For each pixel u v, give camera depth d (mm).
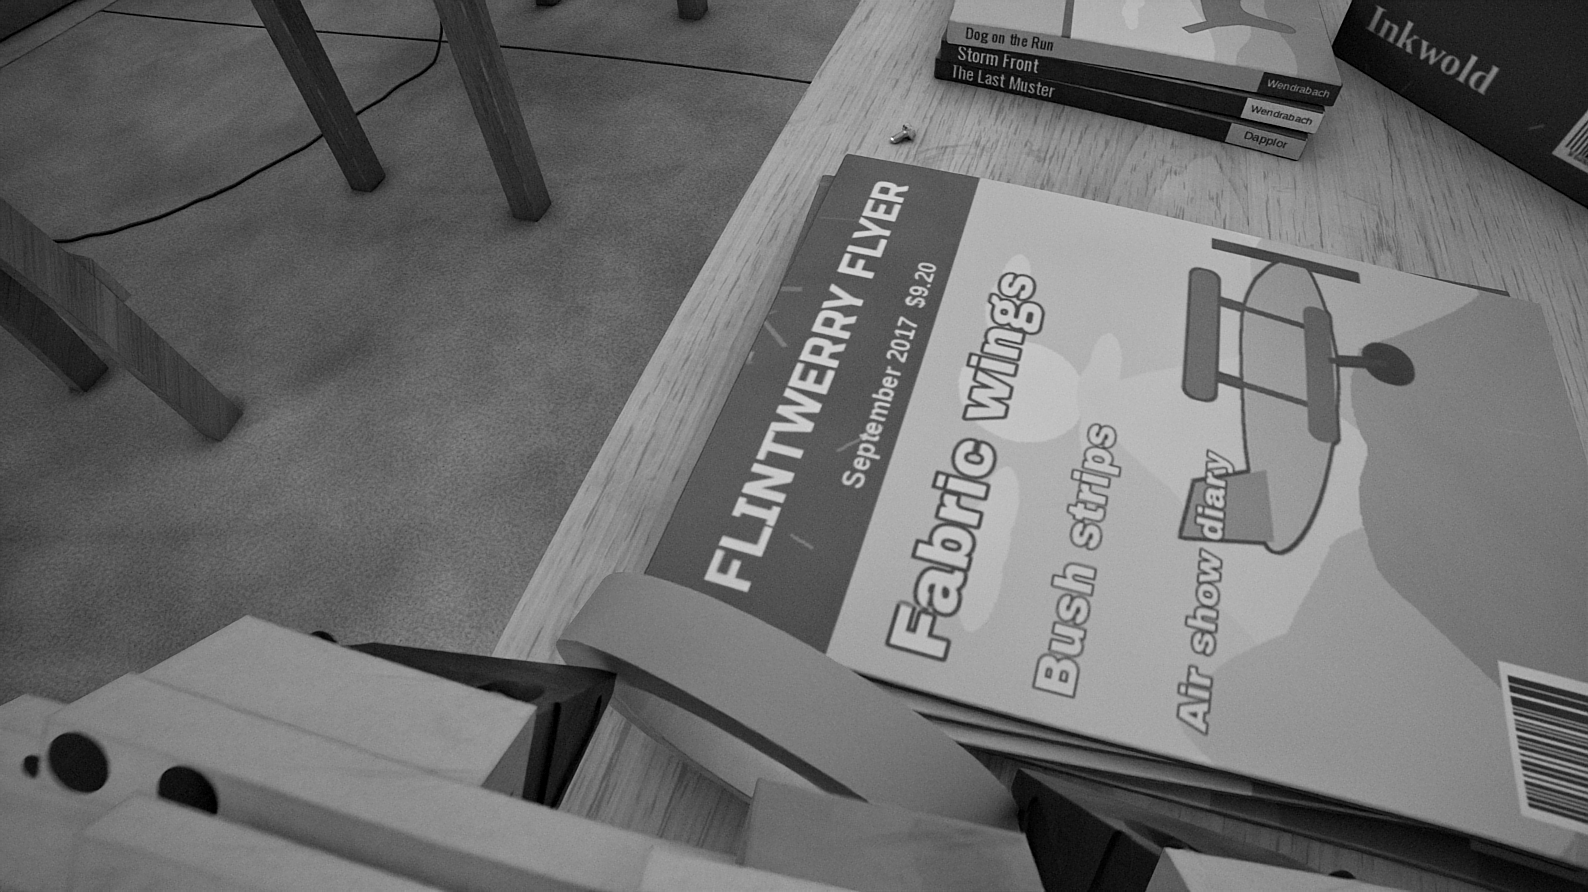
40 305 1192
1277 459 255
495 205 1555
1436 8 386
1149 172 385
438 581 1099
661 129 1671
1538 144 372
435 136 1706
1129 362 280
